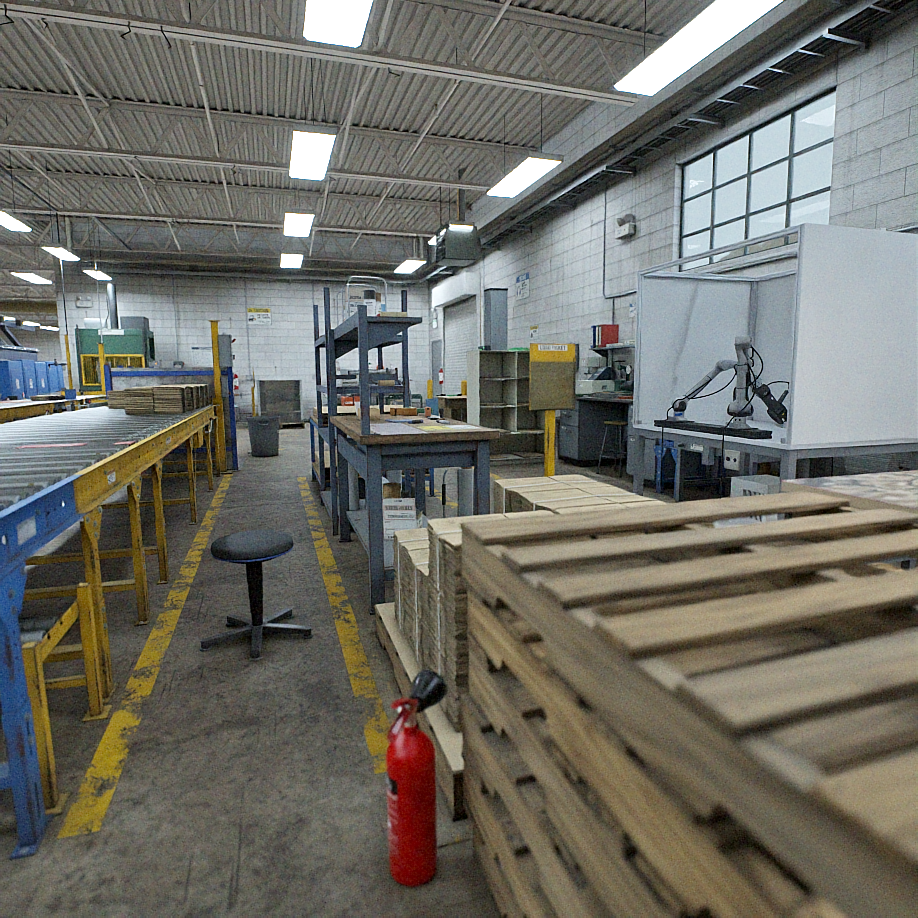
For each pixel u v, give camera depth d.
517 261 10.727
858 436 2.885
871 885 0.423
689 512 1.390
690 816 0.610
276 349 15.606
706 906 0.623
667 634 0.739
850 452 2.904
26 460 2.322
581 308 8.629
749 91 5.356
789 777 0.496
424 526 3.760
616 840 0.772
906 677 0.626
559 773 0.935
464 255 10.638
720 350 4.134
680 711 0.623
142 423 4.141
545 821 0.993
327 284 15.798
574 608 0.866
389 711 2.074
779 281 3.944
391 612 2.588
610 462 7.644
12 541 1.528
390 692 2.200
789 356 3.898
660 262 6.846
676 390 4.065
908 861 0.393
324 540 4.255
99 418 4.700
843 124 4.587
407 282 16.076
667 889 0.676
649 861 0.714
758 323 4.136
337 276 15.852
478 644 1.309
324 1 4.114
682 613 0.804
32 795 1.469
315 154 7.008
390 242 16.171
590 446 7.510
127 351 13.211
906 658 0.668
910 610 0.860
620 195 7.539
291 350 15.727
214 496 5.848
